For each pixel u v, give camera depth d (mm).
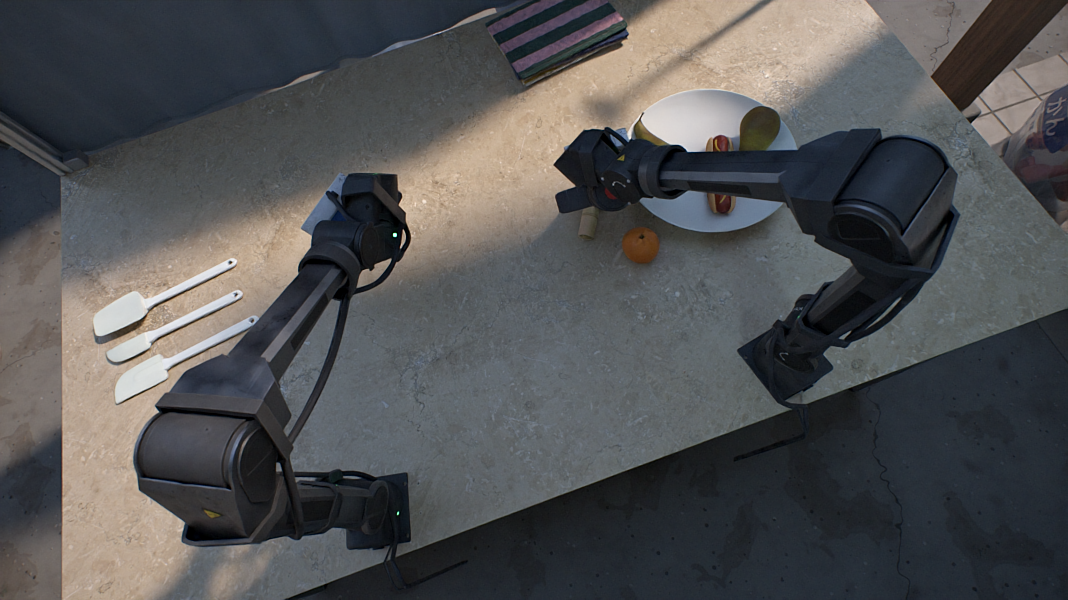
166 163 1070
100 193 1061
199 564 788
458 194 967
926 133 905
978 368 1445
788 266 849
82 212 1049
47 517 1586
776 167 481
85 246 1018
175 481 405
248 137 1070
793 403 739
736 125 936
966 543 1307
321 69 1109
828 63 978
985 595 1267
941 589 1280
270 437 430
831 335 499
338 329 567
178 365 907
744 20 1035
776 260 855
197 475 397
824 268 842
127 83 1013
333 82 1098
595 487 1445
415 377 853
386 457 813
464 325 875
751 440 1443
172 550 800
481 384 837
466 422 818
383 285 918
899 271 434
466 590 1391
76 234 1031
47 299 1861
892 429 1415
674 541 1377
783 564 1333
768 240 869
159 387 897
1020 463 1355
